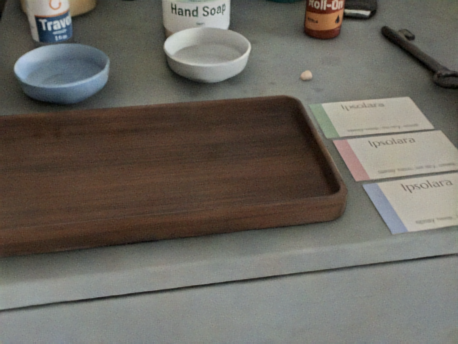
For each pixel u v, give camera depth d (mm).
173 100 488
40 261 341
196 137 437
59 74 509
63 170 401
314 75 529
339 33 596
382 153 433
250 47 517
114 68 530
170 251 350
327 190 388
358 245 359
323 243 358
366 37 596
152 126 445
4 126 425
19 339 356
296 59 553
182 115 447
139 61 542
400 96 503
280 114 461
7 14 620
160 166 408
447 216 379
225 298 367
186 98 491
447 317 426
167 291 355
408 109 484
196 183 394
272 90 506
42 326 352
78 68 514
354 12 629
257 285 365
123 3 652
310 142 422
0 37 576
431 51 574
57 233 334
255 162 414
